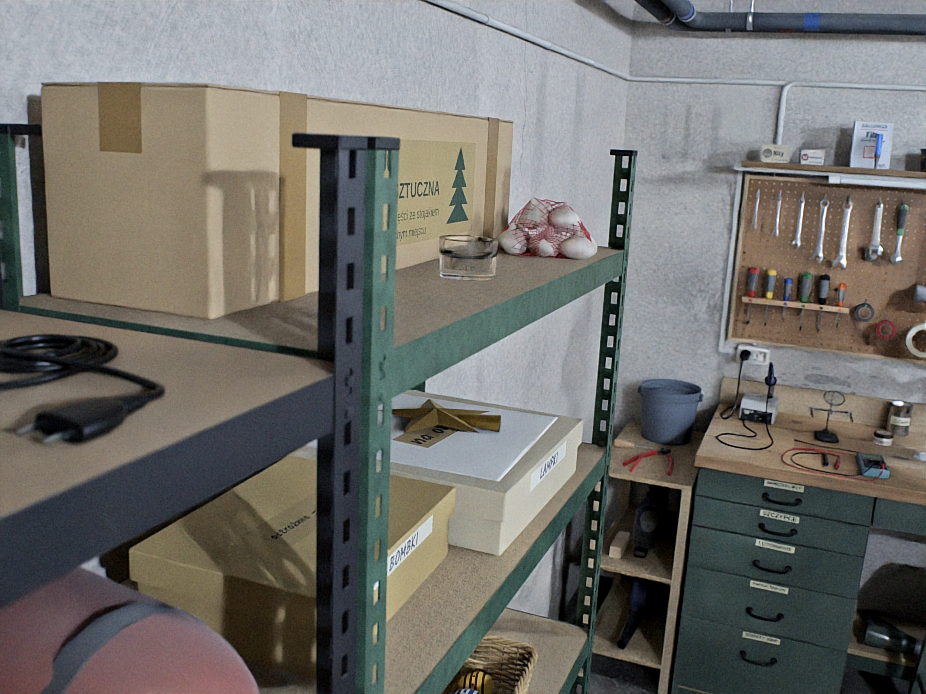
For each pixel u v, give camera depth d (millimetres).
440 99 1707
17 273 774
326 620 690
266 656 851
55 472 409
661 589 3197
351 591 665
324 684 704
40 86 843
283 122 819
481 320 856
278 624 837
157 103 733
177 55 1016
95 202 779
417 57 1591
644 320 3321
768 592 2705
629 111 3193
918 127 2840
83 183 780
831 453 2730
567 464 1359
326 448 658
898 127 2863
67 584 630
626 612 3248
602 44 2780
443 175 1191
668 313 3281
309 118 861
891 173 2712
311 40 1269
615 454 3017
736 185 3099
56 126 779
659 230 3235
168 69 1006
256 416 521
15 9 804
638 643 3043
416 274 1070
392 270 660
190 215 743
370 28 1421
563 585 3249
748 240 3096
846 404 3073
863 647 2956
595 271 1267
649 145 3189
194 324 738
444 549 1092
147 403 520
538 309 1028
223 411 512
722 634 2789
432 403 1365
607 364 3410
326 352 641
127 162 757
